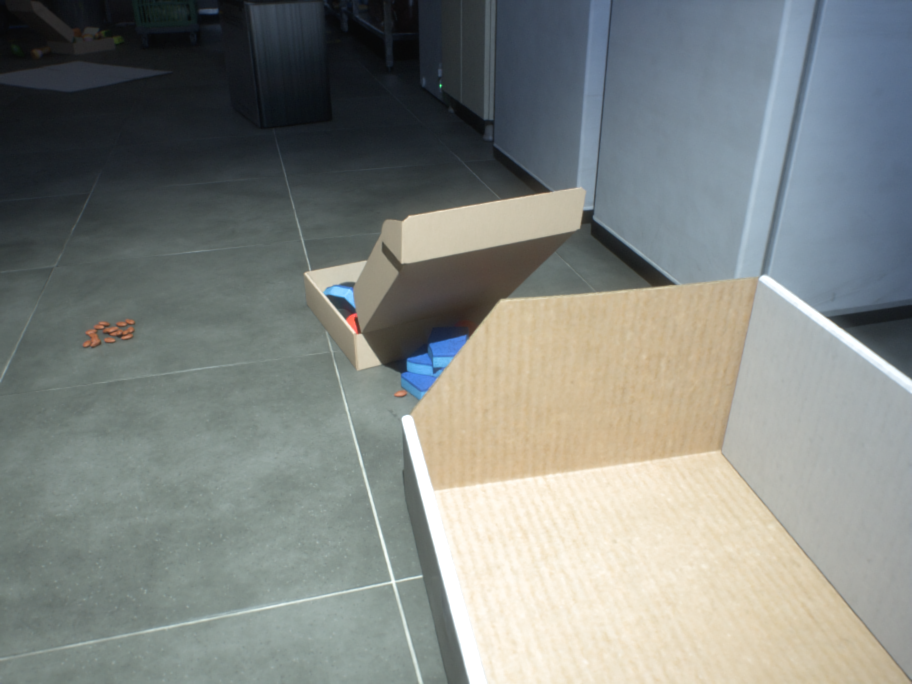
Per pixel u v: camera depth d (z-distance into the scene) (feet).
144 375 4.454
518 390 3.338
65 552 3.182
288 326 4.994
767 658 2.696
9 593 2.979
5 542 3.231
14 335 4.895
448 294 4.209
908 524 2.545
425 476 2.903
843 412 2.823
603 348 3.314
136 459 3.747
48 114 10.849
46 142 9.392
